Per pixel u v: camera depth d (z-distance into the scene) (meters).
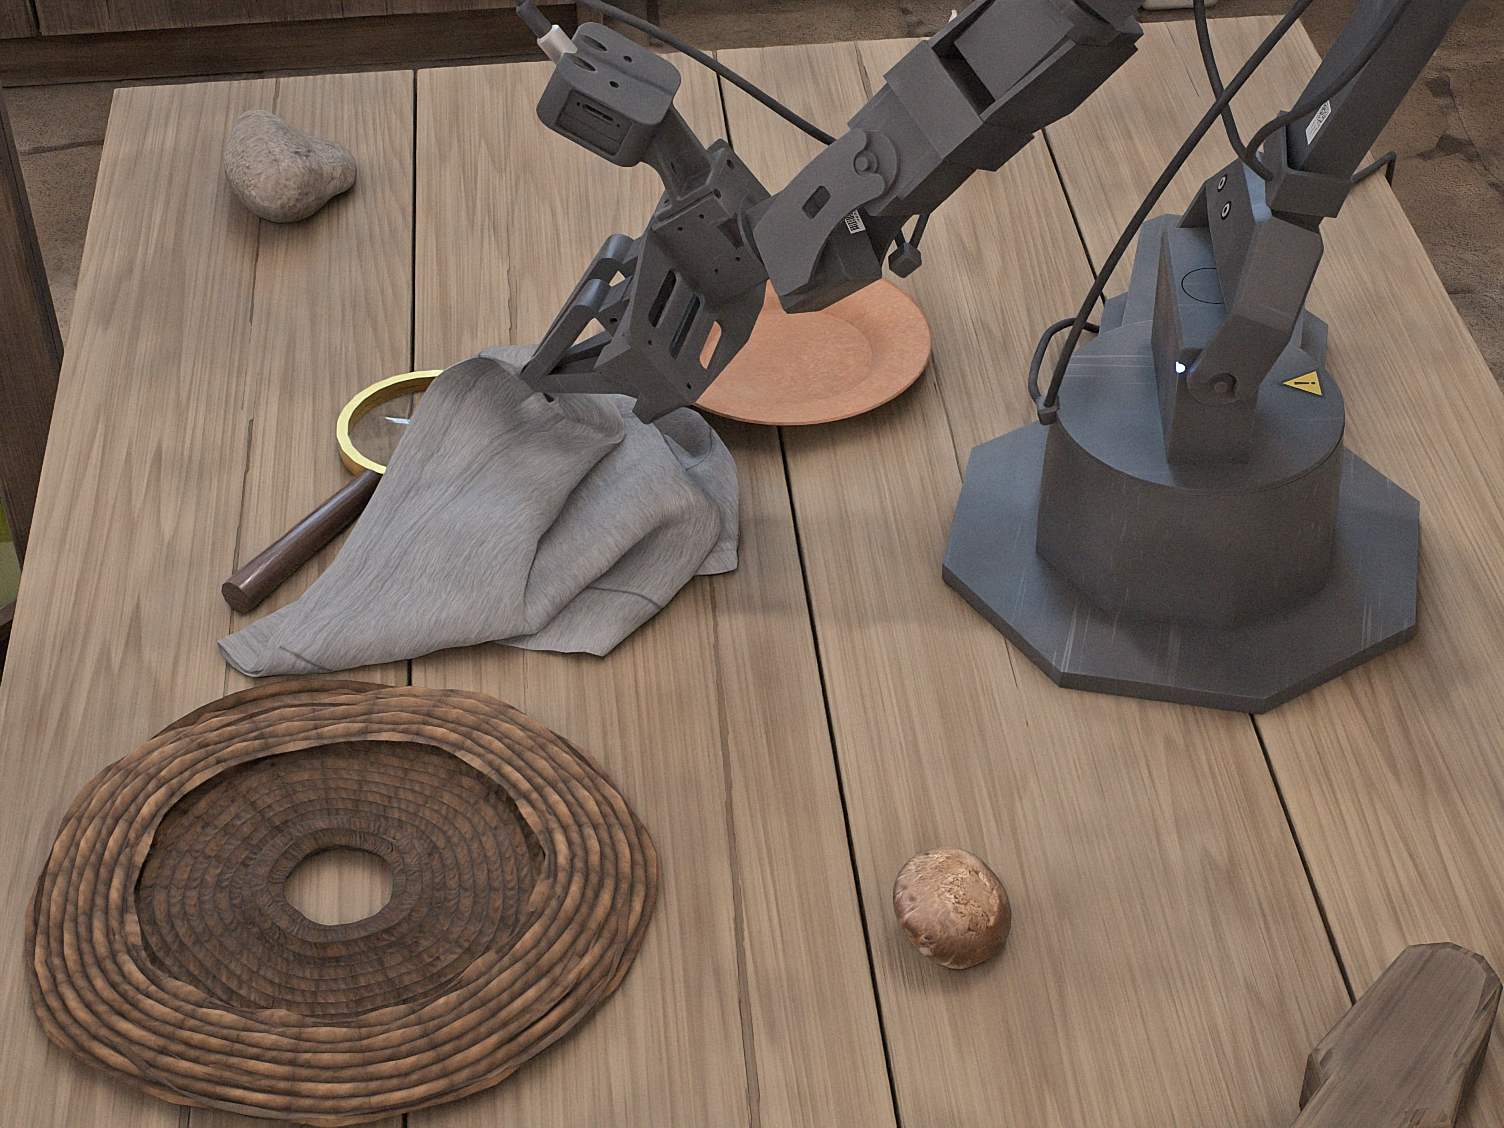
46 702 1.073
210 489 1.181
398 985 0.945
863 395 1.203
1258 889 0.980
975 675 1.075
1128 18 0.993
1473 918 0.967
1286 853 0.994
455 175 1.388
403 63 3.028
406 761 1.033
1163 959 0.954
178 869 0.989
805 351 1.248
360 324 1.281
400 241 1.339
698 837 1.006
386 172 1.392
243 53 2.997
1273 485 1.041
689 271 1.056
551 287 1.304
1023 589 1.103
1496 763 1.030
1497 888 0.978
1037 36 0.958
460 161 1.399
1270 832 1.003
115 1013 0.926
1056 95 0.988
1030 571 1.112
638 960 0.958
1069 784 1.025
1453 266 2.662
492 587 1.082
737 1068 0.918
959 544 1.127
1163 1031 0.928
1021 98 0.968
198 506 1.172
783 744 1.046
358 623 1.082
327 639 1.077
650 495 1.108
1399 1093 0.855
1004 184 1.372
